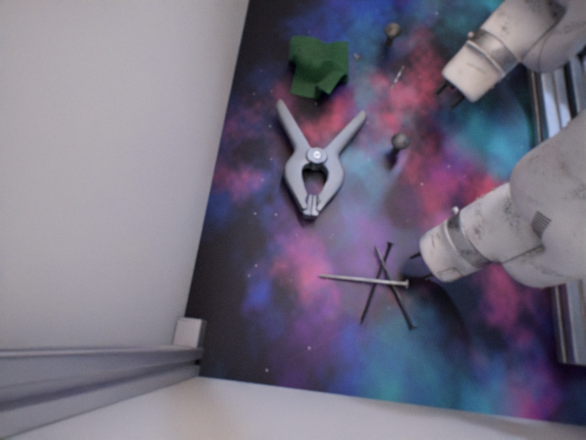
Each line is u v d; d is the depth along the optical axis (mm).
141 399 322
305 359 547
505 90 695
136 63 346
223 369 544
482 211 428
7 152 213
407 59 721
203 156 580
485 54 523
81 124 276
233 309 571
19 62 215
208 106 578
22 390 203
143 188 388
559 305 552
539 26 489
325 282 583
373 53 726
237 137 669
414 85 701
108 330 347
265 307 572
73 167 272
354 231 610
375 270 588
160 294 465
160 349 386
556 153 292
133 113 351
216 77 604
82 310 303
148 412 277
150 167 399
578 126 268
